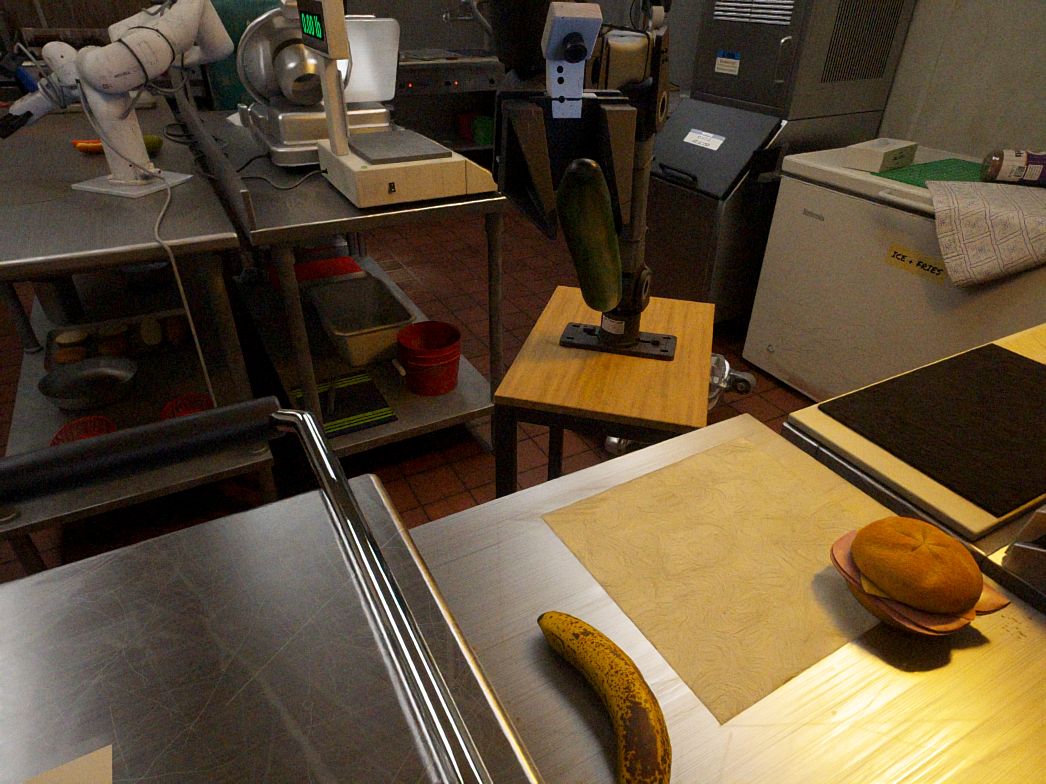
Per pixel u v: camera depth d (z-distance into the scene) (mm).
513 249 4007
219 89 2849
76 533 1941
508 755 262
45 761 259
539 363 1048
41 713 275
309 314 2695
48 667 293
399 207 1674
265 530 365
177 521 1987
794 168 2362
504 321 3170
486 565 650
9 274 1327
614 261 505
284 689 285
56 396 2049
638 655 567
